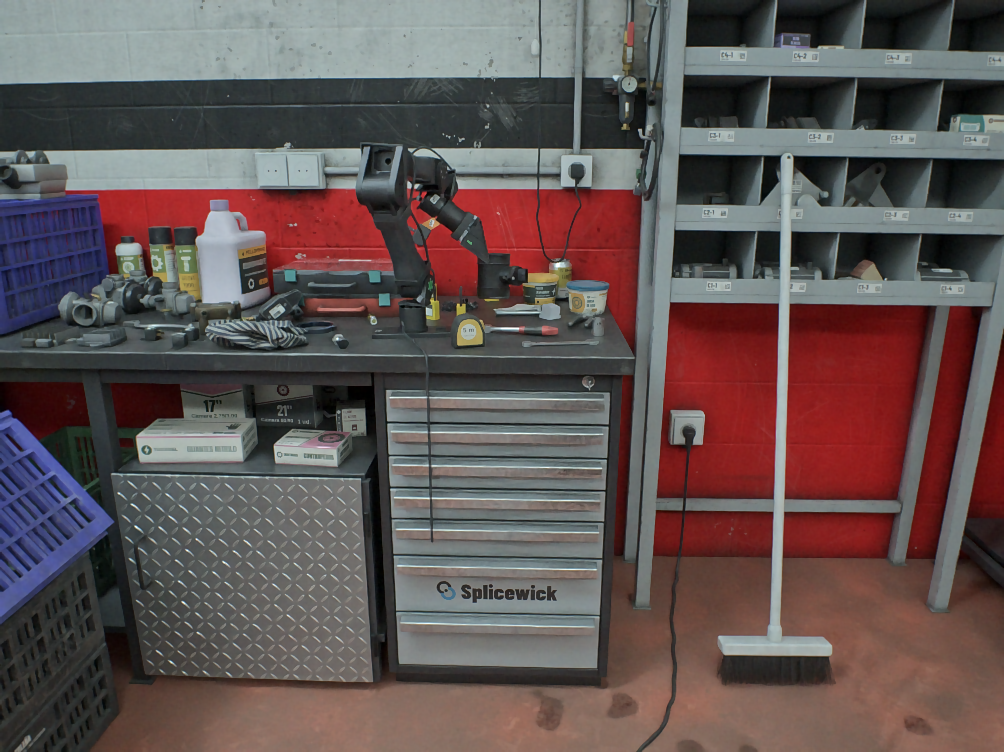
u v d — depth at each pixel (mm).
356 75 2024
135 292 1892
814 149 1761
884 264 2005
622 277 2160
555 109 2034
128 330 1733
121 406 2322
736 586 2239
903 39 1897
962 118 1752
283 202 2128
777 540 1786
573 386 1563
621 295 2175
